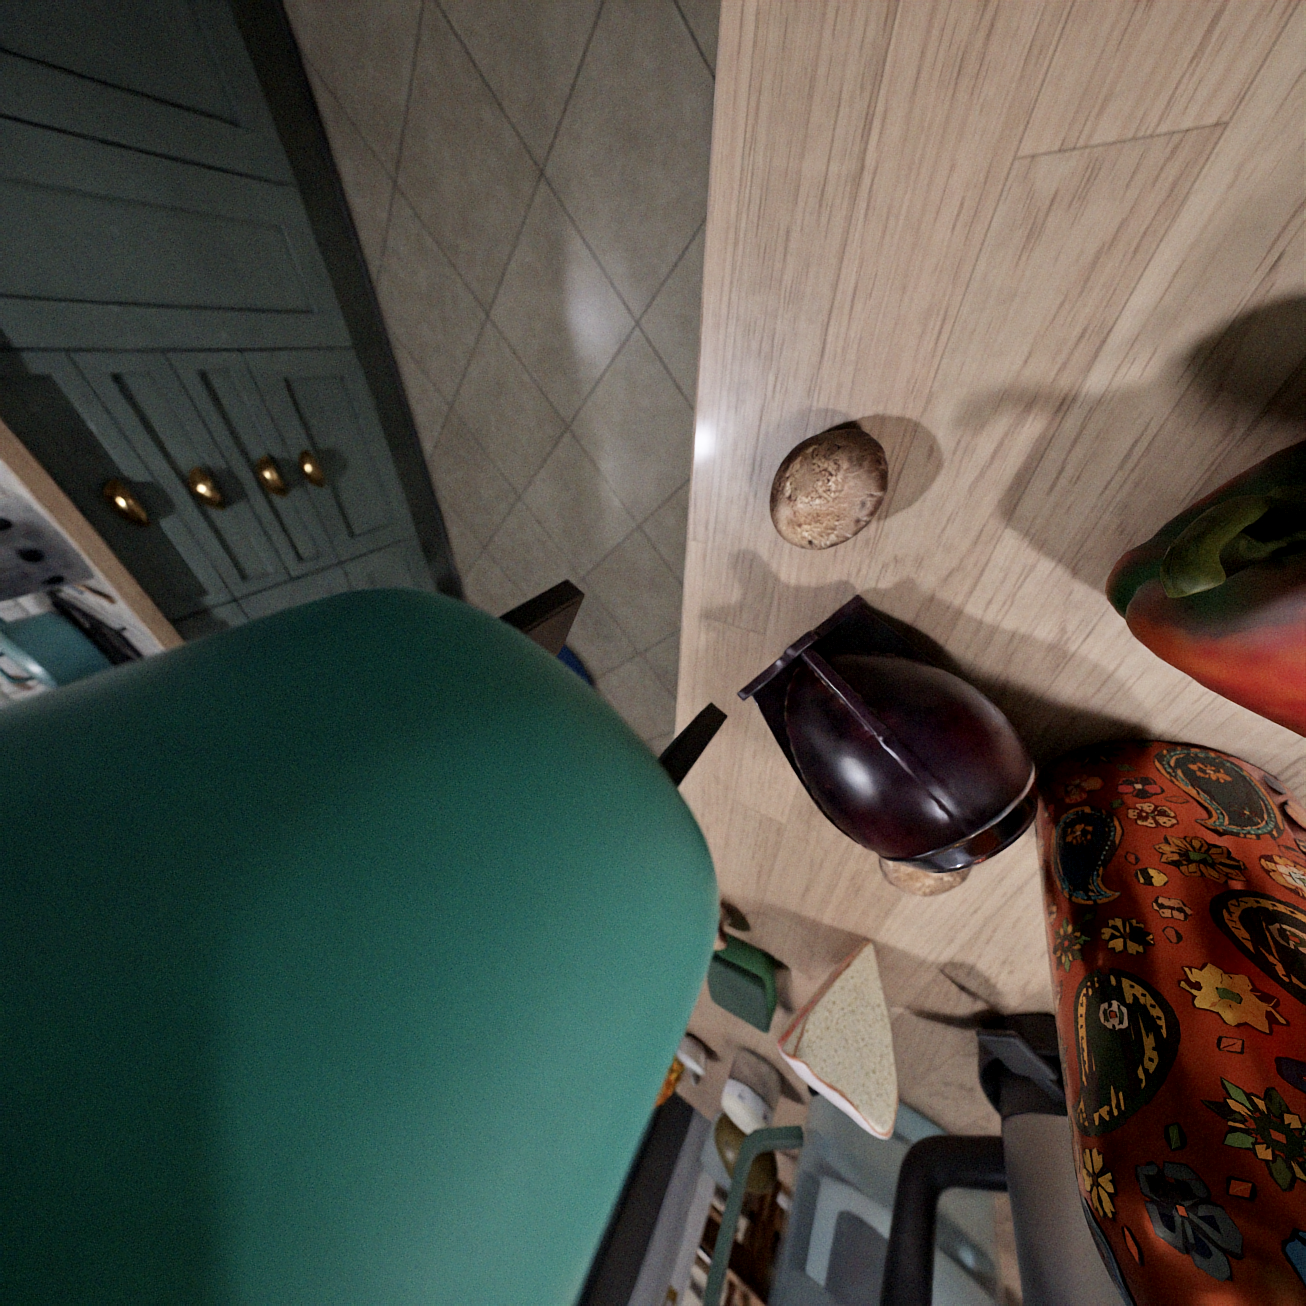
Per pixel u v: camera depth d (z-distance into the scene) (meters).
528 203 1.070
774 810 0.346
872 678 0.194
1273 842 0.161
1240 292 0.137
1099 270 0.145
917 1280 0.296
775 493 0.198
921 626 0.222
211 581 1.257
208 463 1.184
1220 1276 0.105
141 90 0.981
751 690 0.226
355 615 0.052
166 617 1.208
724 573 0.261
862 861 0.327
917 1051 0.415
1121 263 0.143
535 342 1.231
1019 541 0.186
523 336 1.240
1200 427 0.151
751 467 0.223
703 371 0.212
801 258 0.176
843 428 0.196
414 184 1.185
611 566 1.502
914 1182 0.324
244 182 1.110
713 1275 0.431
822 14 0.148
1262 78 0.122
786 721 0.225
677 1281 1.478
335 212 1.304
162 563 1.178
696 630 0.293
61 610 1.348
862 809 0.189
